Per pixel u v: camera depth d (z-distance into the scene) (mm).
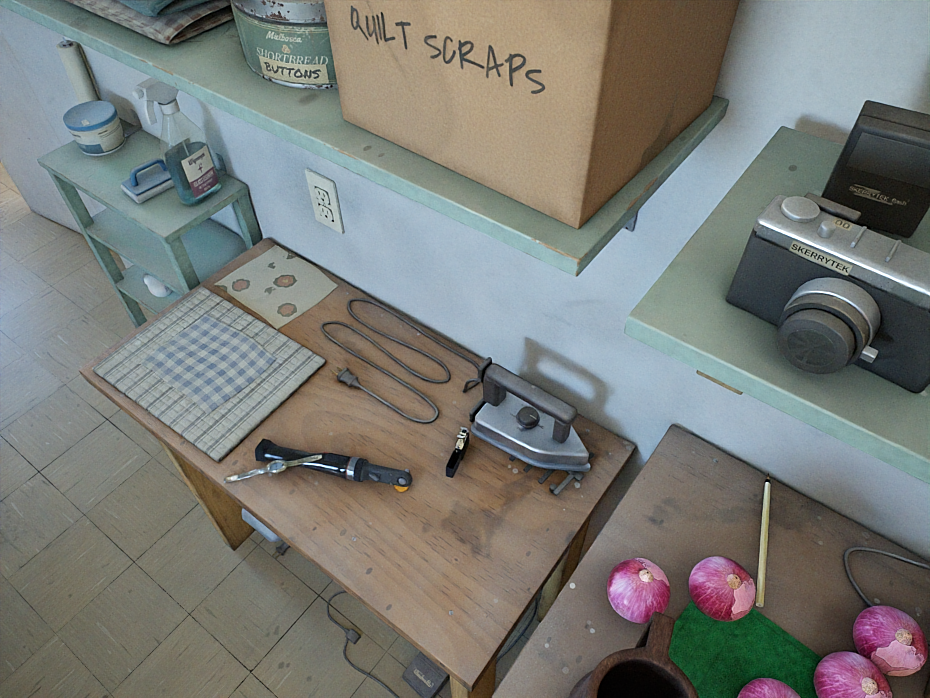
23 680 1613
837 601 858
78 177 1418
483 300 1150
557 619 848
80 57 1474
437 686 1556
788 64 625
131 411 1186
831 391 428
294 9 639
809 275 423
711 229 532
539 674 807
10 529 1865
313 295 1366
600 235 544
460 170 595
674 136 626
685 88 588
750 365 443
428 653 925
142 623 1696
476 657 915
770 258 434
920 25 547
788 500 950
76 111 1450
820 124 641
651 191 598
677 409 1020
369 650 1647
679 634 830
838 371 439
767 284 447
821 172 579
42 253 2608
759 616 843
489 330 1195
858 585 871
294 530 1037
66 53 1449
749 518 933
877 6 556
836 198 510
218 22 793
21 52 1693
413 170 605
